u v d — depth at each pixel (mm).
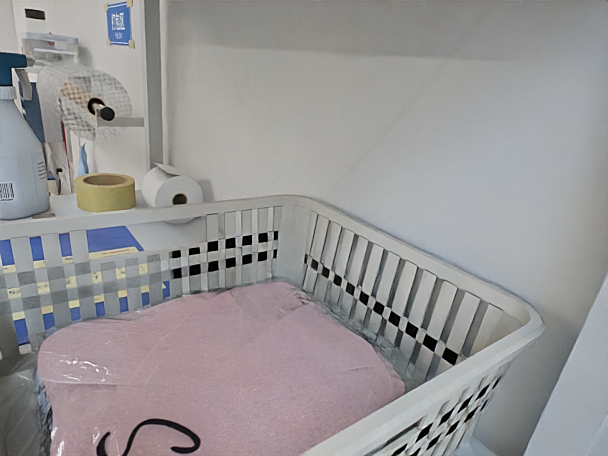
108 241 629
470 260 354
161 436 238
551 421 269
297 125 524
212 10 658
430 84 360
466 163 343
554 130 286
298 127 522
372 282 410
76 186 735
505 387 345
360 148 440
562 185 287
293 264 506
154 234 680
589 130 269
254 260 482
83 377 275
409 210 399
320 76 474
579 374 251
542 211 300
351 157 453
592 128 267
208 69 702
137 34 974
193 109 777
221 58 659
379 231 404
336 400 280
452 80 342
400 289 382
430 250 386
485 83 320
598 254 275
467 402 262
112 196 737
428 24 352
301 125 517
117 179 806
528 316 282
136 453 227
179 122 844
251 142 623
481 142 330
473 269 353
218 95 686
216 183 745
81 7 1407
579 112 272
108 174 805
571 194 283
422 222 389
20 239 332
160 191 693
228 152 688
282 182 571
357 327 389
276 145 569
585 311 287
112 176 805
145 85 831
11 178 645
